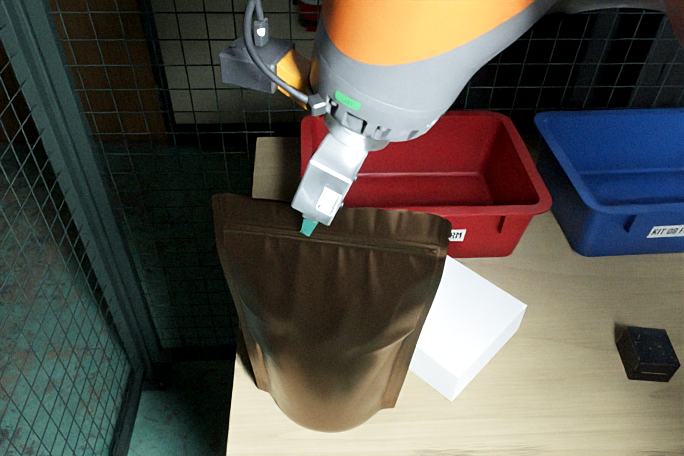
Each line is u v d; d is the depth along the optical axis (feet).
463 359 2.230
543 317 2.627
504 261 2.888
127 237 7.144
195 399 5.511
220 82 8.048
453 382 2.208
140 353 5.240
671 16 0.729
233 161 8.378
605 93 4.815
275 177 3.355
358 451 2.134
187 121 8.451
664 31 3.622
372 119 1.163
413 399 2.300
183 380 5.661
